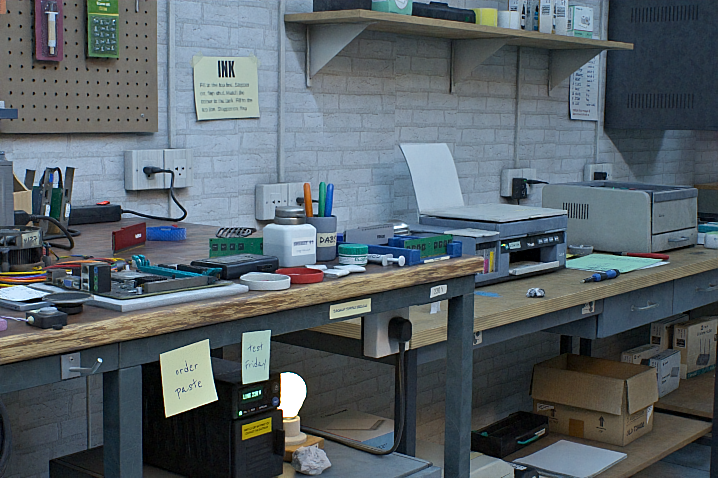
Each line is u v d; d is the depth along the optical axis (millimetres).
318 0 2561
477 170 3329
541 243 2744
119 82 2230
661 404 3668
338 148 2815
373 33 2885
